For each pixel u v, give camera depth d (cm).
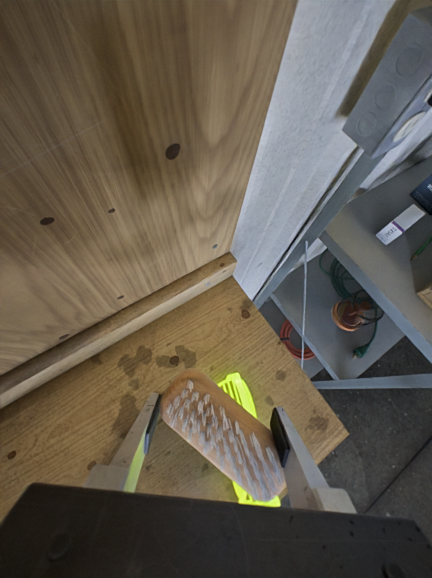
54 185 12.9
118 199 16.1
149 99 12.2
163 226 21.3
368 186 56.4
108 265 21.3
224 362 33.2
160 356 32.7
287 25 13.0
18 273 16.4
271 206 39.7
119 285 25.1
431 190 53.1
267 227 45.5
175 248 25.5
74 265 18.9
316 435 30.9
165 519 7.5
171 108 13.2
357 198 55.3
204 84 13.1
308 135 29.0
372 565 7.1
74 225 15.8
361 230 51.9
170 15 10.0
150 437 13.7
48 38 8.6
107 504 7.7
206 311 35.7
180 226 22.8
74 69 9.6
